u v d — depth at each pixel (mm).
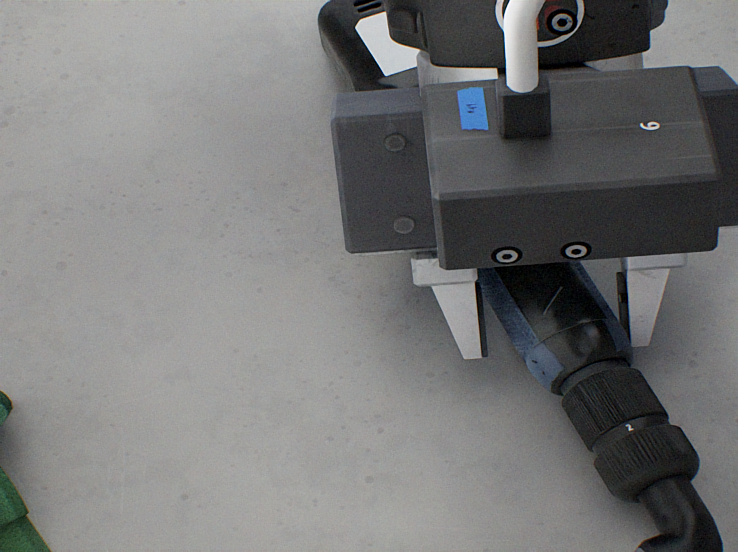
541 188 473
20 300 679
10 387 661
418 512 624
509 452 633
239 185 699
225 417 648
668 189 474
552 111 491
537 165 478
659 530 598
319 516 626
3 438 650
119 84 728
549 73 534
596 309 629
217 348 663
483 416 641
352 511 626
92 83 729
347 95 629
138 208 697
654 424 607
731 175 601
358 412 646
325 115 712
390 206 606
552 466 629
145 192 700
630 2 544
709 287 661
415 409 645
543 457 631
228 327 667
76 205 699
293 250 682
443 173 479
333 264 677
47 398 657
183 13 744
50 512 634
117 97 724
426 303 666
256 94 720
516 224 483
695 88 494
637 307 630
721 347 648
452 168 480
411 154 600
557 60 543
